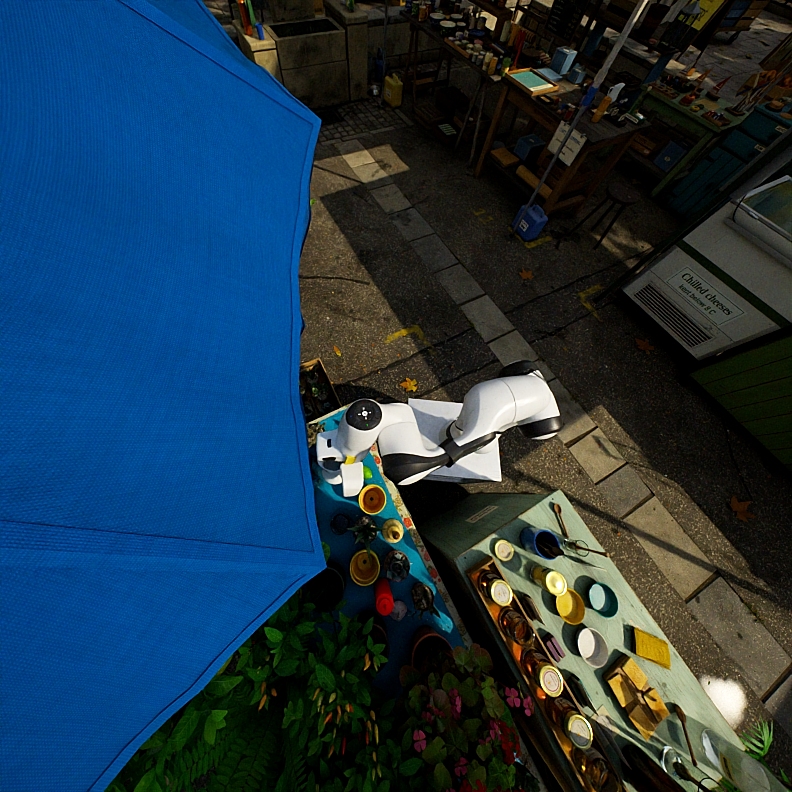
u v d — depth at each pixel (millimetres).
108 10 241
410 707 622
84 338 205
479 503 1394
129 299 234
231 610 244
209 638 239
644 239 2816
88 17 233
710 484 1840
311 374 1632
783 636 1521
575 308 2406
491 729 571
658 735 729
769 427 1799
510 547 881
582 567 877
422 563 953
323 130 3382
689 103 2610
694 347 2048
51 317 195
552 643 782
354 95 3637
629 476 1839
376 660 587
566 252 2688
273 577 259
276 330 334
